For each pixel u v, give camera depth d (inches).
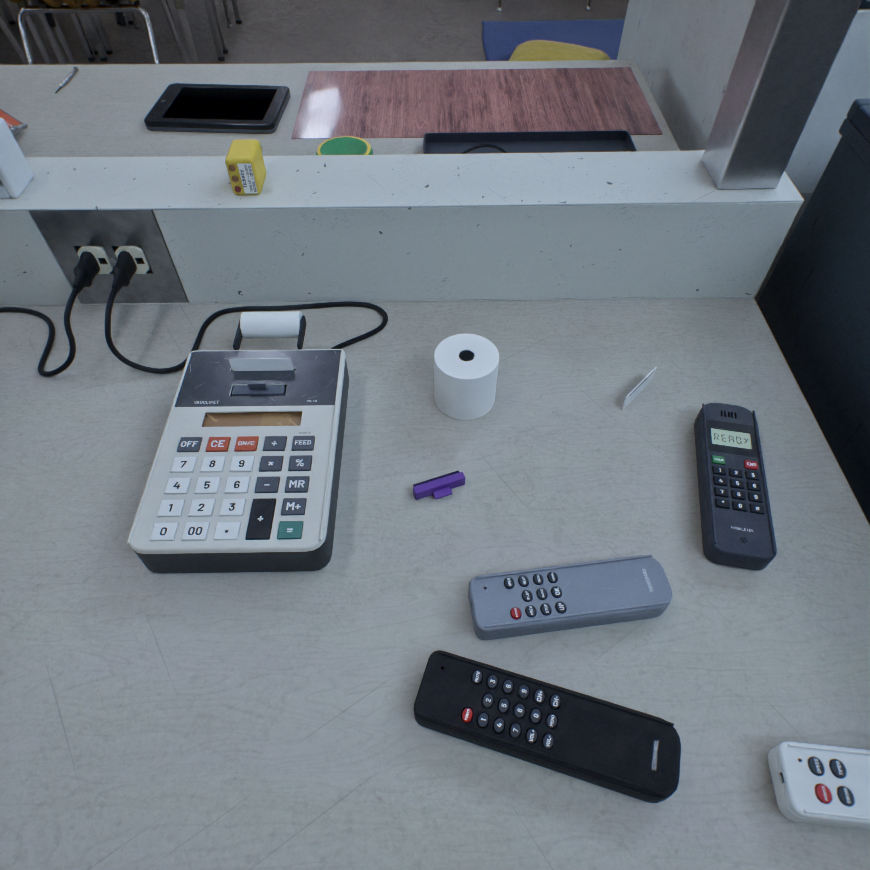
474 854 15.36
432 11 131.51
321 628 18.88
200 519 19.33
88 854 15.43
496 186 25.32
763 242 25.98
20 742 17.00
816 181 32.85
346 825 15.75
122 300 27.96
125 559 20.35
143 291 27.58
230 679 17.97
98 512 21.45
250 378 23.02
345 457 22.83
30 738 17.06
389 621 19.00
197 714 17.40
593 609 18.27
